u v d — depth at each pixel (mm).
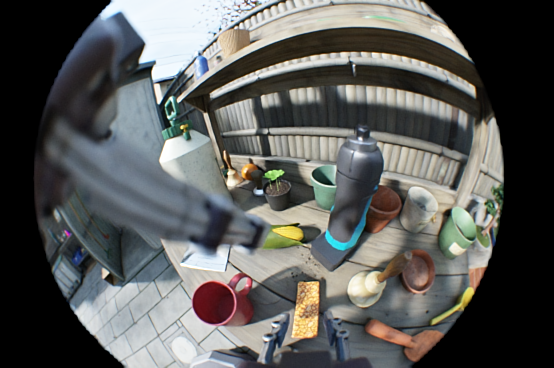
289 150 747
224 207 50
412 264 146
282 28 235
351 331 101
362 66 200
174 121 314
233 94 470
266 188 429
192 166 328
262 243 110
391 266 102
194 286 232
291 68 467
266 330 144
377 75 190
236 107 782
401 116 319
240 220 72
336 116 503
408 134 330
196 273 265
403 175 416
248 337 131
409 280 122
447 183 240
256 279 248
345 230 202
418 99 230
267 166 590
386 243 231
